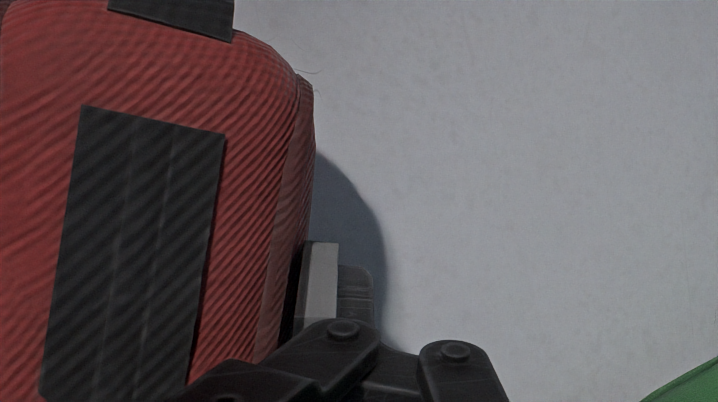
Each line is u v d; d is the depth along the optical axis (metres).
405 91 0.195
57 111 0.116
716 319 0.265
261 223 0.137
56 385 0.120
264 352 0.142
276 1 0.176
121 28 0.121
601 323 0.238
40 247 0.117
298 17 0.179
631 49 0.233
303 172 0.142
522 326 0.222
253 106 0.132
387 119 0.194
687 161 0.250
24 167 0.115
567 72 0.221
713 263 0.261
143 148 0.122
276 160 0.137
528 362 0.225
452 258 0.208
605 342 0.240
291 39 0.179
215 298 0.133
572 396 0.235
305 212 0.150
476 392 0.118
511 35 0.210
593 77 0.226
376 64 0.190
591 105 0.227
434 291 0.206
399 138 0.196
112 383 0.124
